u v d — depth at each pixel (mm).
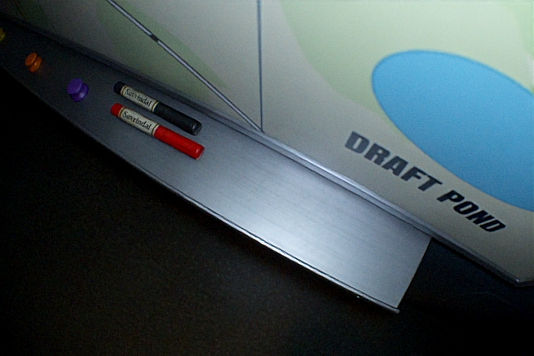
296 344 1041
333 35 172
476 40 114
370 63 176
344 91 214
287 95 259
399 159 250
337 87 215
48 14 351
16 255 1112
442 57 138
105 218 1177
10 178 1225
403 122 206
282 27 188
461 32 117
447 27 120
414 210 316
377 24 146
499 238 252
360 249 346
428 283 636
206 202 362
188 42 260
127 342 1028
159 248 1146
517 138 145
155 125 373
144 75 380
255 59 236
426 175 246
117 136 387
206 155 379
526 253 238
